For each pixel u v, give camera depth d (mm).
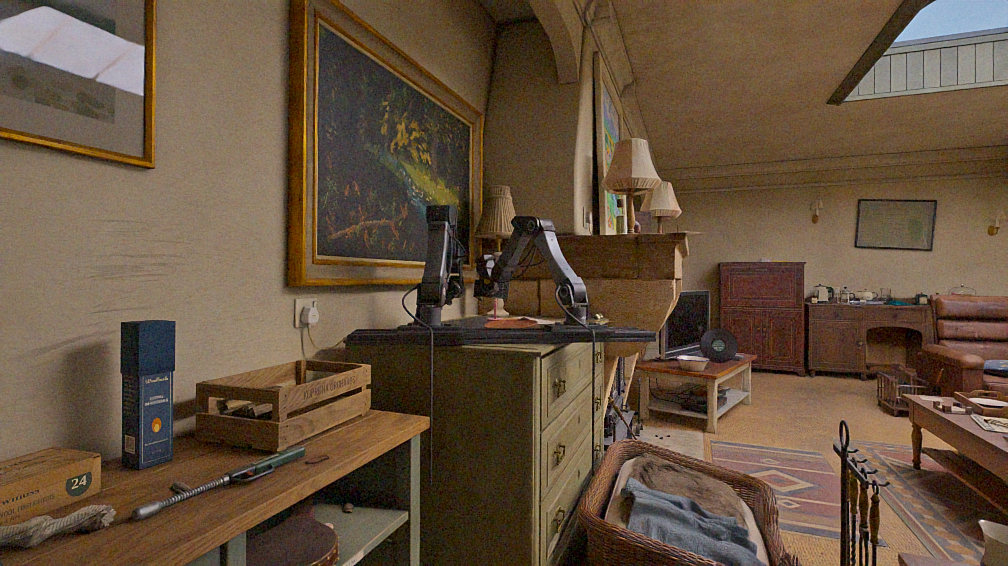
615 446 2165
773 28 2950
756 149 5699
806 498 2577
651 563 1445
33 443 870
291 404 1029
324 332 1563
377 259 1782
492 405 1377
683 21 2879
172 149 1102
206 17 1177
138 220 1035
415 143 2033
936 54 3833
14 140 832
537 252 2538
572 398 1750
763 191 6418
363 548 1063
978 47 3737
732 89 3905
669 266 2299
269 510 796
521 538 1344
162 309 1083
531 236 1647
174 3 1104
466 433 1406
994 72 3701
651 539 1442
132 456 922
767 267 5990
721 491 1927
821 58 3344
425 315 1442
